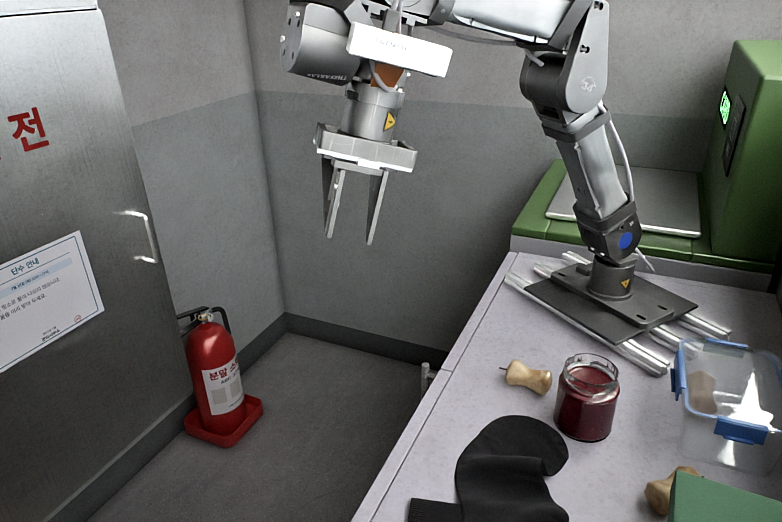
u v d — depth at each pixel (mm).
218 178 1814
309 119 1863
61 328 1173
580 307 859
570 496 584
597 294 861
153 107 1527
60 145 1101
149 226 1294
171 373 1499
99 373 1283
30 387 1133
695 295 931
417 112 1691
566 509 570
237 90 1824
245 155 1918
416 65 493
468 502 569
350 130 565
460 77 1590
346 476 1677
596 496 583
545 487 584
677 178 1307
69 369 1209
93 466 1314
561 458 627
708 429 663
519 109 1560
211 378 1715
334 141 546
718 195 1039
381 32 476
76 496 1519
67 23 1071
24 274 1080
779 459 620
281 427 1867
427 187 1789
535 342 826
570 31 609
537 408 702
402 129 1737
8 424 1104
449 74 1600
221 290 1926
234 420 1822
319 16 495
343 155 562
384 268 2005
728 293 934
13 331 1080
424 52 489
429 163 1749
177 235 1692
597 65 633
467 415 694
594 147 706
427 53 490
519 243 1138
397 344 2139
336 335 2257
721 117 1205
